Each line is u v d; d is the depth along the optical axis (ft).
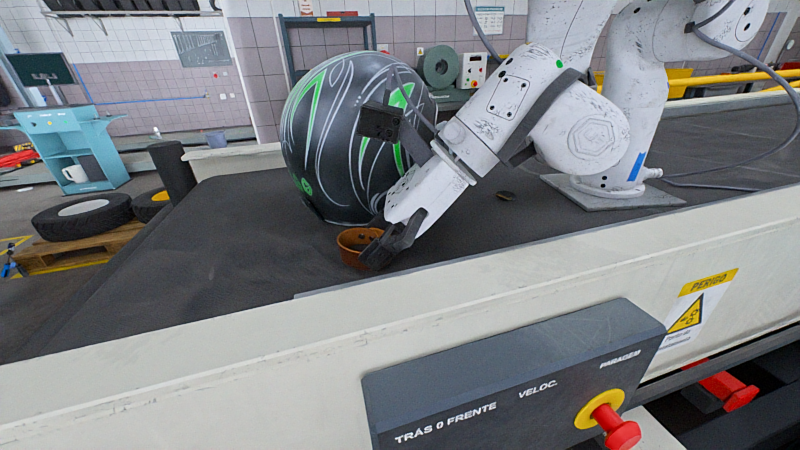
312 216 1.774
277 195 2.105
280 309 0.853
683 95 10.490
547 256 1.022
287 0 7.360
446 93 7.924
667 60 1.431
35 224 6.826
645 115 1.551
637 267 1.013
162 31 21.304
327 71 1.347
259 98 8.118
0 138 21.351
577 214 1.640
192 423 0.737
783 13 12.090
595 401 0.979
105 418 0.655
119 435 0.688
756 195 1.370
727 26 1.174
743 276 1.284
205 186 2.357
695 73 12.159
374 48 7.332
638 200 1.699
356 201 1.472
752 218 1.187
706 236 1.087
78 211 7.804
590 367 0.873
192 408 0.715
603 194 1.749
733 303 1.384
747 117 3.743
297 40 7.783
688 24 1.239
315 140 1.310
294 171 1.473
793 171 2.057
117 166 12.129
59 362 0.726
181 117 23.901
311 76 1.379
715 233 1.102
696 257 1.093
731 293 1.327
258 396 0.761
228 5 7.084
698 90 10.065
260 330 0.787
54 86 10.739
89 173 11.390
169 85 22.778
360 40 8.197
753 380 2.852
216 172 2.830
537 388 0.835
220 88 23.791
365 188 1.426
